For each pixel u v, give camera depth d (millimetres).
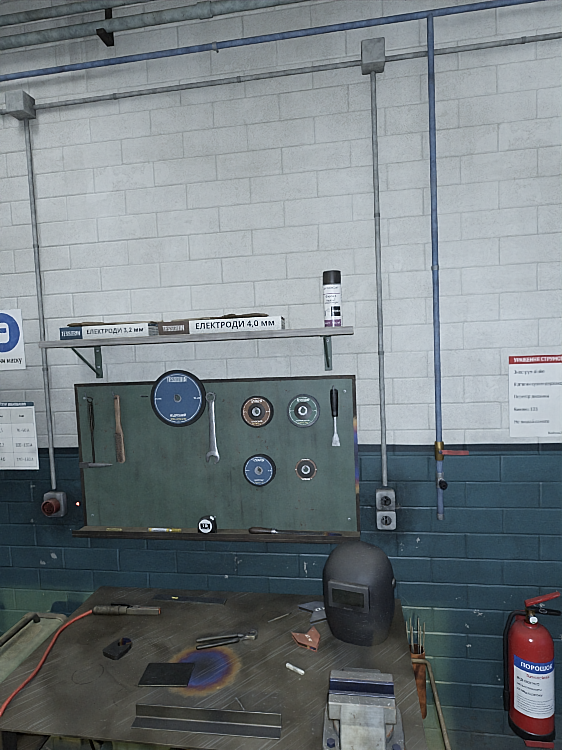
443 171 1715
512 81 1658
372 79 1708
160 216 1896
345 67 1730
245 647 1567
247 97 1810
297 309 1835
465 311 1738
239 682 1405
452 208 1720
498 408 1744
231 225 1852
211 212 1861
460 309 1740
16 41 1862
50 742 2158
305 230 1808
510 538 1770
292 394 1833
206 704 1325
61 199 1958
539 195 1670
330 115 1765
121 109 1890
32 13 1843
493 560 1788
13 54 1945
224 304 1881
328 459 1829
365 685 1119
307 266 1818
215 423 1891
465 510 1790
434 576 1827
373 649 1529
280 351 1858
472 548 1795
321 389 1813
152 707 1278
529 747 1816
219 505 1913
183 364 1925
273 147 1807
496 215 1697
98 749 2120
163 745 1199
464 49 1655
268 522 1886
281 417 1846
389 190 1752
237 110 1817
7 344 2041
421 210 1736
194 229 1877
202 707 1314
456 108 1694
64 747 2148
